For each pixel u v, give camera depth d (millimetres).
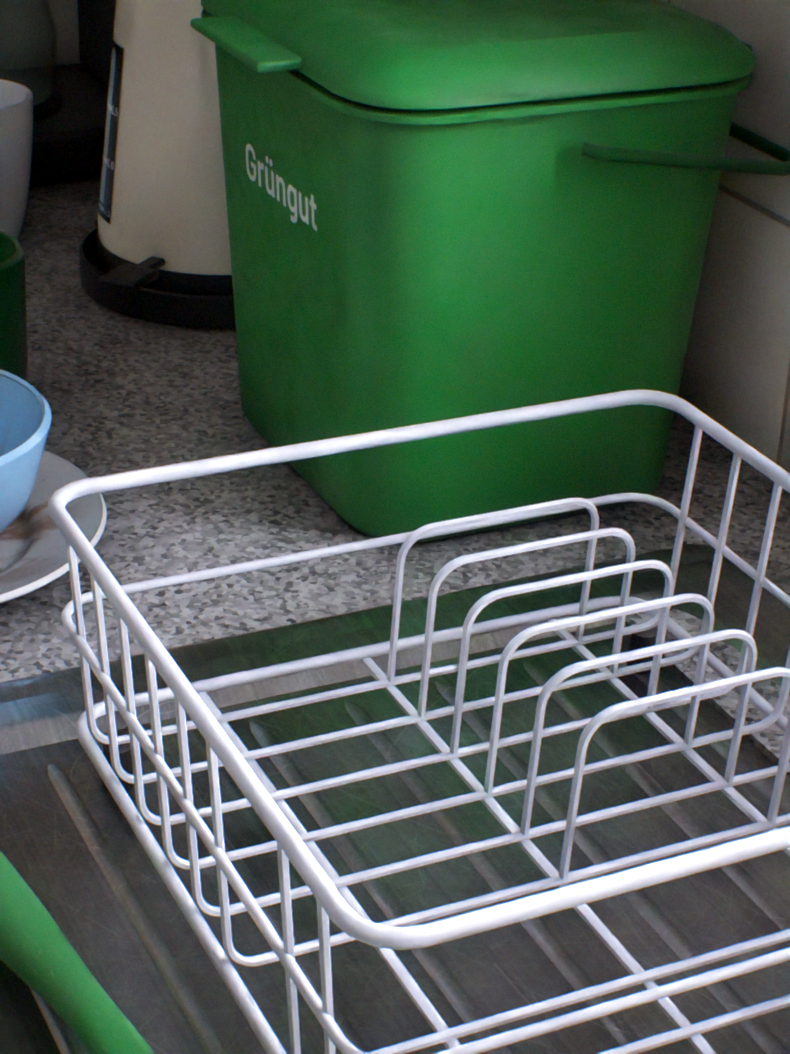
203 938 729
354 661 941
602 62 954
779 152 1040
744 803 821
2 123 1357
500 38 959
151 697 727
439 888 802
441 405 1005
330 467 1058
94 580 767
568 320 1014
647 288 1025
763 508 1098
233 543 1040
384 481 1025
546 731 858
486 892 801
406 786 863
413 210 949
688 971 763
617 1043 727
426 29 969
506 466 1041
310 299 1033
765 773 836
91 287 1323
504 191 961
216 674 924
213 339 1278
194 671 925
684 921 789
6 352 1131
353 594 998
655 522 1079
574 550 1047
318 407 1055
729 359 1150
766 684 938
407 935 576
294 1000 652
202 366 1240
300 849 608
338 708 914
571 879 770
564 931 781
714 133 999
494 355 1004
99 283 1311
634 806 812
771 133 1079
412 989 714
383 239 959
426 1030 729
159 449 1135
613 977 758
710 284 1154
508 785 821
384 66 924
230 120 1082
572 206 982
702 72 971
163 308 1287
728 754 890
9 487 959
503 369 1011
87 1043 663
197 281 1287
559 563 1034
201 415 1177
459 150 940
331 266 998
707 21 1017
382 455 1018
